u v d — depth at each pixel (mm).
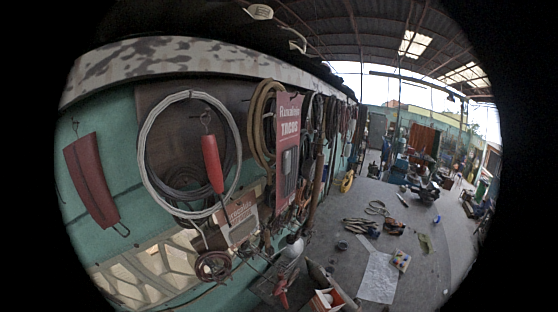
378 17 1462
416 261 415
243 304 598
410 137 3340
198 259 234
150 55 88
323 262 696
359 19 1947
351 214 1100
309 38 3956
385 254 614
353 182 1624
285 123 234
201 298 273
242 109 316
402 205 1049
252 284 621
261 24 167
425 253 421
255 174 444
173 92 138
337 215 1114
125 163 137
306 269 661
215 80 237
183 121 208
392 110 4989
